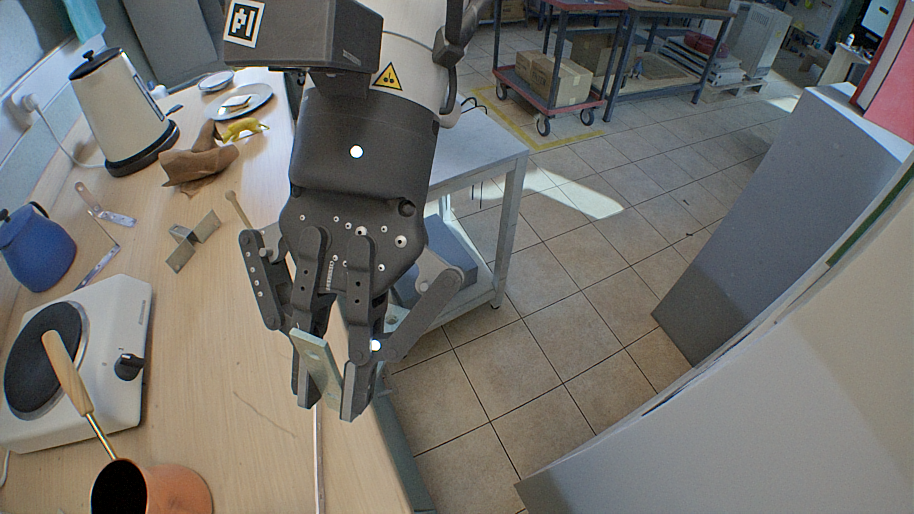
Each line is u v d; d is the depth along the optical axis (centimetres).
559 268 154.0
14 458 23.2
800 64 402.3
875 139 47.7
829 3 344.3
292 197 18.1
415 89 15.5
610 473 39.1
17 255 33.2
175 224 43.2
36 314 28.8
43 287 38.0
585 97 208.8
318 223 17.9
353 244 16.9
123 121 50.7
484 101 247.2
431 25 15.3
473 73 279.0
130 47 102.8
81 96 43.9
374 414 32.2
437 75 16.4
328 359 16.3
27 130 44.9
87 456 25.9
